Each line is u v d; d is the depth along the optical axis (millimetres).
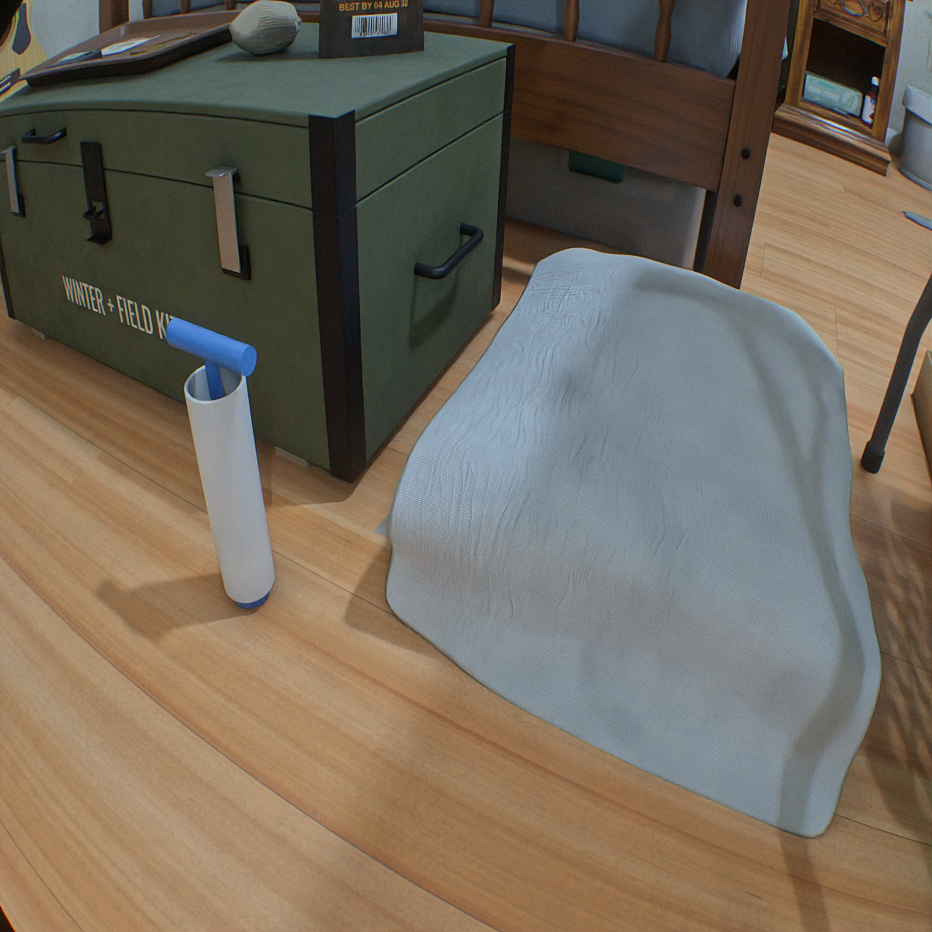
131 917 421
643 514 562
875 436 843
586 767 555
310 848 487
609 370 656
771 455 599
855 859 491
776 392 657
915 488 848
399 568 640
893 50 1851
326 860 482
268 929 438
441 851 497
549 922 463
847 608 522
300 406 728
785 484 583
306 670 601
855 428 935
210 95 615
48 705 533
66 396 860
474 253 911
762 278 1267
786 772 532
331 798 519
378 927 451
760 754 544
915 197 1955
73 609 614
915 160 2065
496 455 590
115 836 464
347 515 742
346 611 652
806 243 1441
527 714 588
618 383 647
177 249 704
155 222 700
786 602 513
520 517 566
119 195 708
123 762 511
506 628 611
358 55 740
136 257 742
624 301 733
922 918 440
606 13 945
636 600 556
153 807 489
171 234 697
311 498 756
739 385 646
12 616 593
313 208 598
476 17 1036
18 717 516
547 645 607
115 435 808
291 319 675
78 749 510
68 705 538
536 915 466
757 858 498
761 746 544
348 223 609
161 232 703
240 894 453
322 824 502
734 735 554
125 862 451
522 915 466
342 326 649
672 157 954
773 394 652
